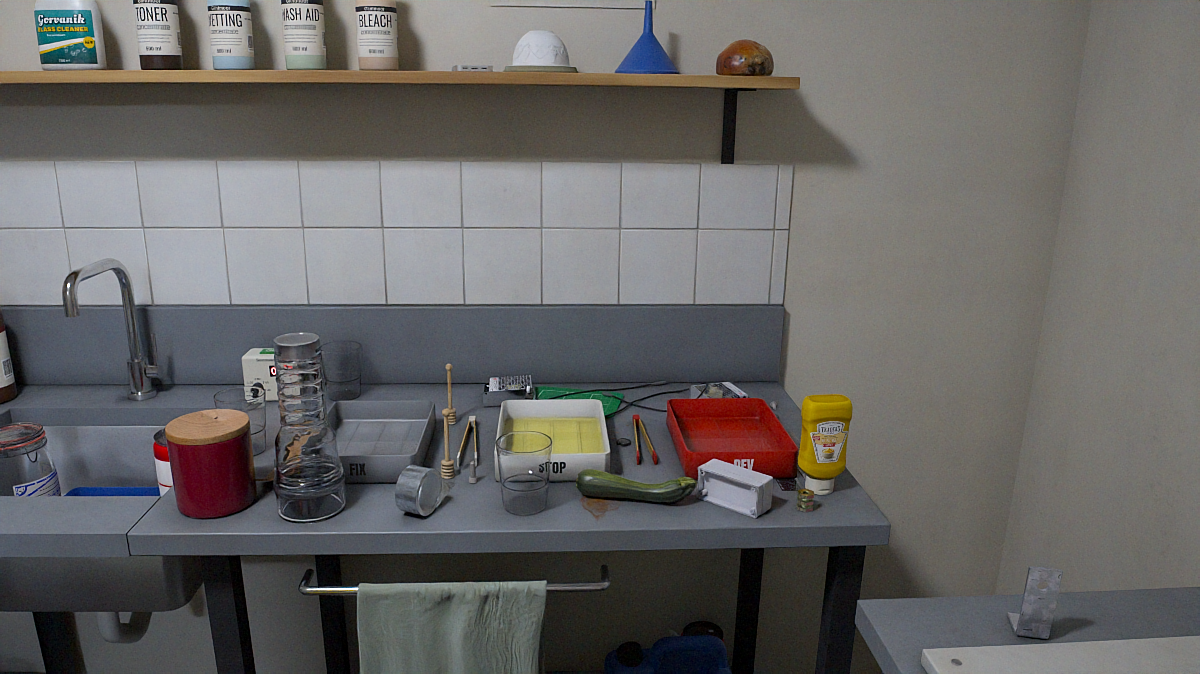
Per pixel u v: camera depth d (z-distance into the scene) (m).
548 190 1.608
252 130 1.550
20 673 1.851
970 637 1.070
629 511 1.183
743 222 1.647
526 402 1.473
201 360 1.646
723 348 1.701
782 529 1.149
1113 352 1.521
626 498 1.211
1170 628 1.086
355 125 1.559
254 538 1.108
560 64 1.418
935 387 1.777
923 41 1.573
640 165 1.604
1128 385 1.480
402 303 1.654
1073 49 1.592
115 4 1.474
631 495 1.203
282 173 1.570
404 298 1.651
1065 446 1.668
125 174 1.553
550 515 1.169
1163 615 1.114
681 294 1.682
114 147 1.543
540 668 1.148
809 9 1.546
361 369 1.670
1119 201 1.501
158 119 1.534
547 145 1.589
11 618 1.810
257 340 1.642
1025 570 1.808
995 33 1.576
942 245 1.689
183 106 1.531
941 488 1.847
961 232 1.684
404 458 1.241
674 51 1.554
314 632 1.860
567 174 1.602
